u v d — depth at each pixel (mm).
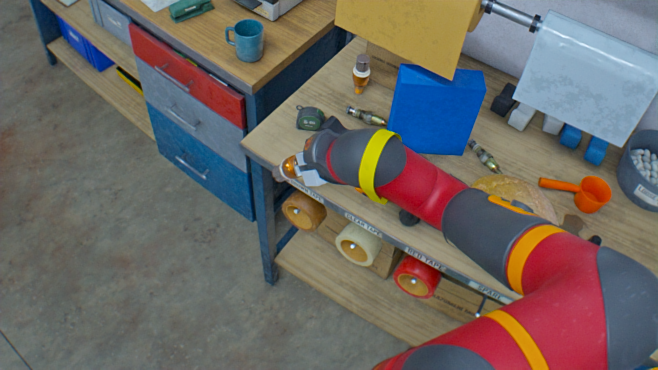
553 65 906
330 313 1600
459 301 1387
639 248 1064
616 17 1298
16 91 2076
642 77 832
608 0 1289
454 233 614
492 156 1220
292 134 1206
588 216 1132
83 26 1861
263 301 1587
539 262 452
